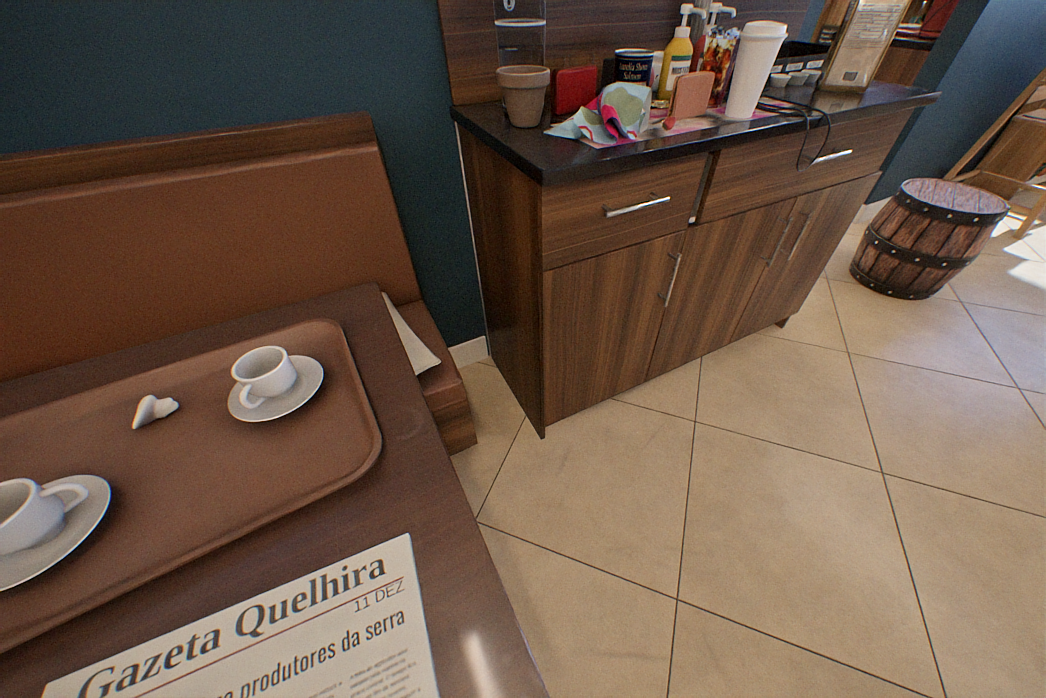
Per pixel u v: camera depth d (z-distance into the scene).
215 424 0.487
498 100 1.012
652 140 0.771
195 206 0.786
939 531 1.119
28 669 0.319
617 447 1.319
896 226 1.777
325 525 0.401
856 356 1.628
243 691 0.303
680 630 0.952
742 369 1.577
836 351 1.650
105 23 0.660
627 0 1.007
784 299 1.519
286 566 0.373
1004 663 0.905
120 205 0.732
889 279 1.877
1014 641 0.934
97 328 0.836
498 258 1.070
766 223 1.121
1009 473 1.247
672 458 1.289
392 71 0.885
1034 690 0.871
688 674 0.892
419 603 0.345
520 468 1.264
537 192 0.725
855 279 2.030
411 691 0.303
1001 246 2.276
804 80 1.135
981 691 0.870
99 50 0.675
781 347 1.669
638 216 0.861
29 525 0.352
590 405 1.311
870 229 1.911
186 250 0.824
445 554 0.381
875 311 1.844
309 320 0.604
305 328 0.599
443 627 0.338
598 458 1.289
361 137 0.894
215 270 0.872
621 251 0.906
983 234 1.644
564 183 0.718
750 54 0.798
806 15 1.320
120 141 0.743
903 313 1.832
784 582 1.026
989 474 1.245
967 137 2.480
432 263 1.240
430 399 0.931
